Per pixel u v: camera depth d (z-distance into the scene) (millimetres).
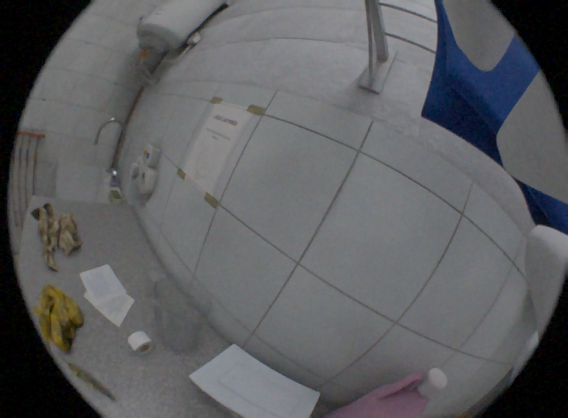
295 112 334
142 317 275
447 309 200
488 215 182
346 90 303
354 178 287
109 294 246
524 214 127
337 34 312
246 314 353
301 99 331
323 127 311
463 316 179
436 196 232
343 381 255
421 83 241
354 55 296
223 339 370
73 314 89
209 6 458
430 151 237
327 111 309
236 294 364
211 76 468
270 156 348
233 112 396
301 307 307
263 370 247
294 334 308
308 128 322
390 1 238
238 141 383
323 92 320
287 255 324
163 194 498
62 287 110
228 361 236
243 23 458
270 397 186
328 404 252
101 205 470
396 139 261
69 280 148
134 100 812
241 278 360
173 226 464
